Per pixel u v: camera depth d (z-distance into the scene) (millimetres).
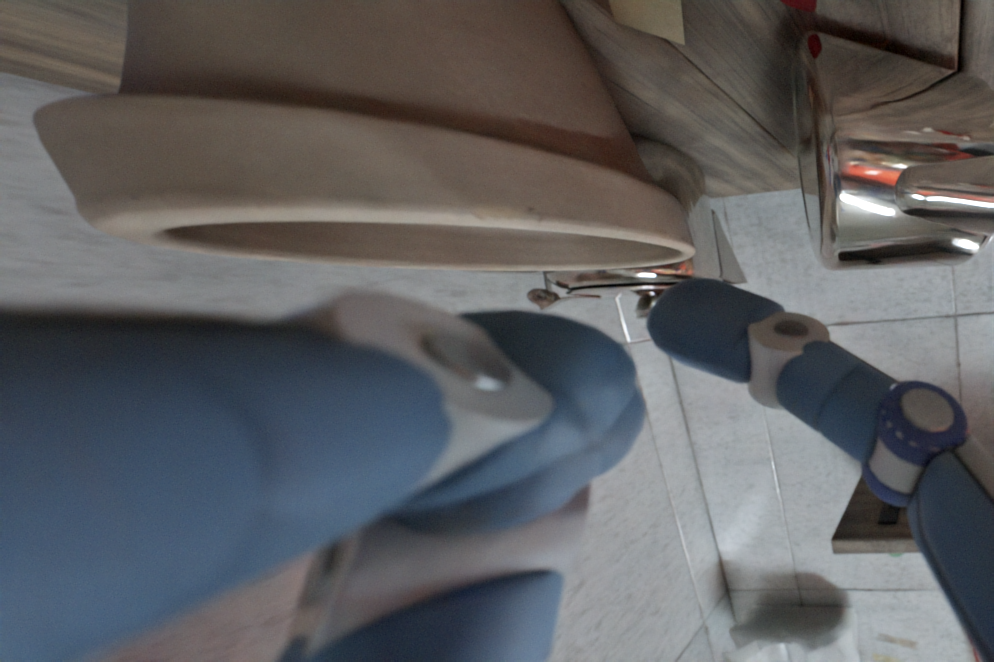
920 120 133
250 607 171
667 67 156
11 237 132
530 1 98
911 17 139
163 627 152
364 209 69
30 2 106
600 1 121
